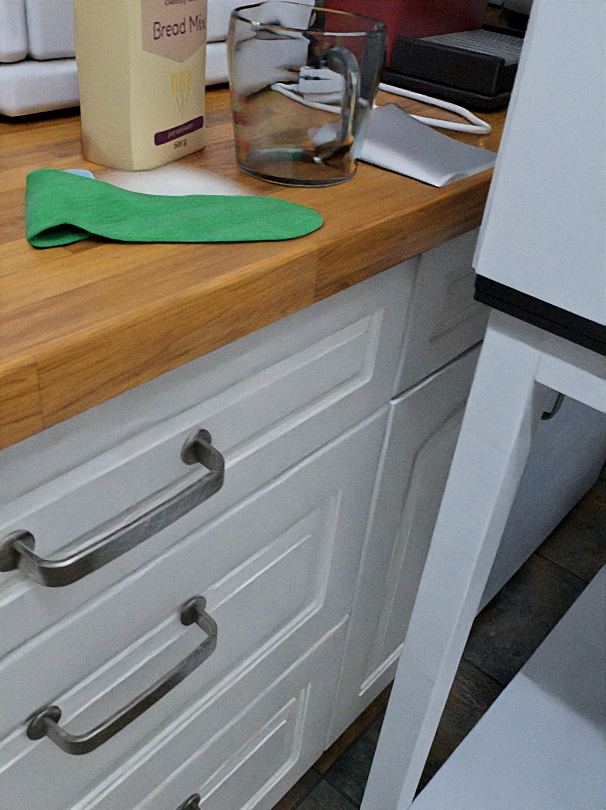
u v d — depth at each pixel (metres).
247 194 0.512
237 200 0.492
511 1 1.104
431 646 0.679
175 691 0.605
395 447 0.727
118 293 0.383
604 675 1.035
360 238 0.483
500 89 0.745
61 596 0.445
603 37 0.384
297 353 0.533
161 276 0.402
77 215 0.424
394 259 0.528
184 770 0.684
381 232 0.499
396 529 0.848
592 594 1.155
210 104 0.692
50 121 0.609
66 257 0.411
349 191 0.534
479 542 0.593
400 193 0.539
